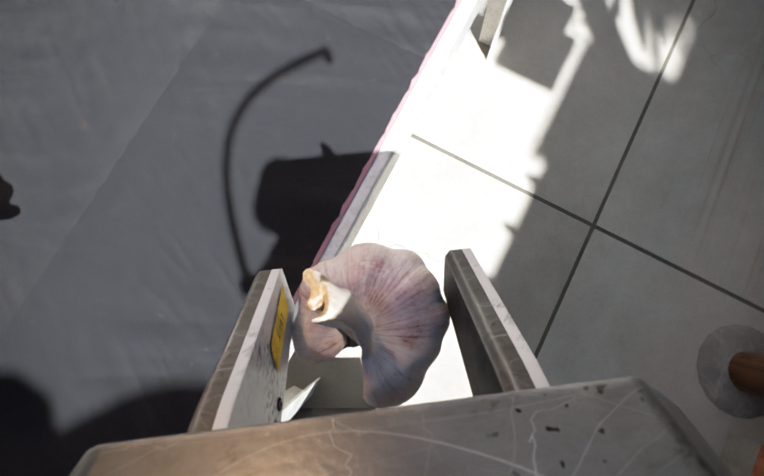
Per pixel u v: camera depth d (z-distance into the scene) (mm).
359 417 53
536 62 1059
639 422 50
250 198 259
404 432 51
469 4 286
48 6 278
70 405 237
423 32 280
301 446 51
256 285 104
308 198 260
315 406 912
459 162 1011
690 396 931
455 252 112
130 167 261
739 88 1058
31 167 260
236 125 267
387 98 272
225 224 256
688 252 985
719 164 1023
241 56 275
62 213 255
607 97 1047
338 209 259
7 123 264
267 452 50
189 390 240
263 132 267
